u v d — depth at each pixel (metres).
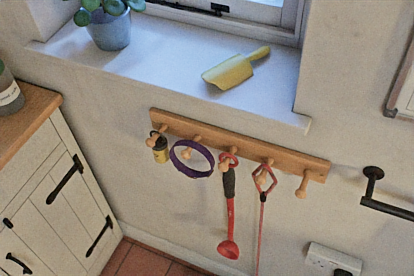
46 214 1.239
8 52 1.082
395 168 0.790
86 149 1.335
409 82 0.621
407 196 0.836
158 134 0.961
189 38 0.956
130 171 1.320
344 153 0.819
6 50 1.078
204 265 1.655
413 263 1.015
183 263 1.702
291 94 0.819
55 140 1.179
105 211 1.578
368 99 0.692
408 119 0.668
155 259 1.720
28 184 1.126
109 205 1.648
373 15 0.577
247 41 0.937
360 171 0.840
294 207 1.056
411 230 0.916
